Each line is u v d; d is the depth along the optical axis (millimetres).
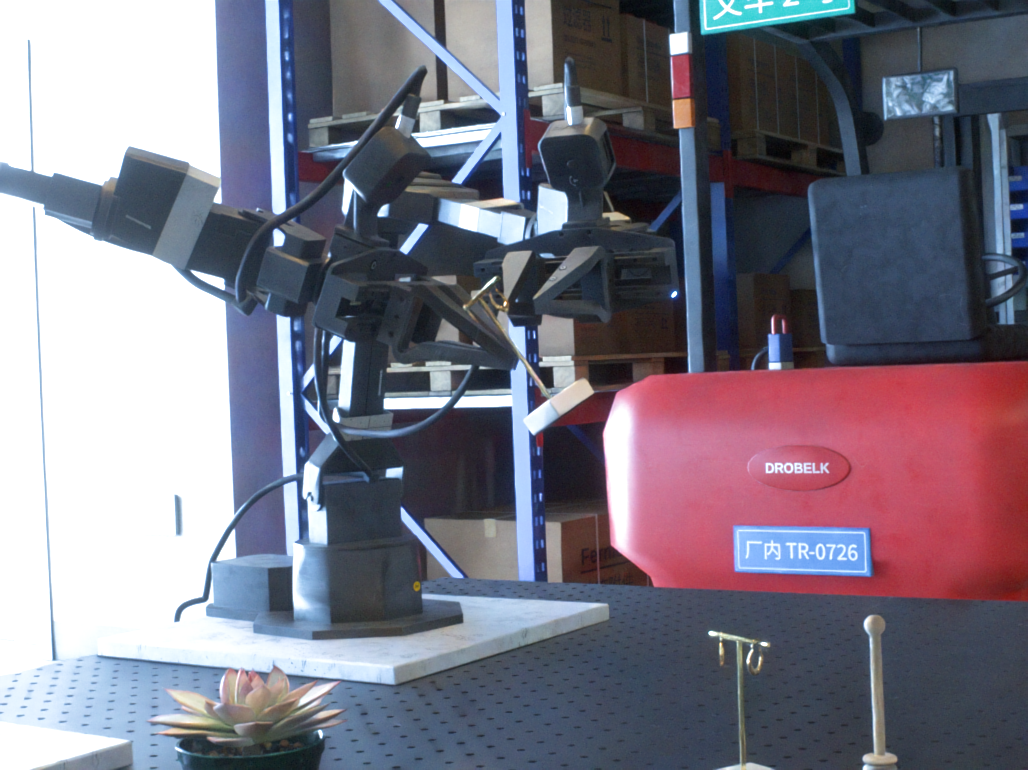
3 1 6503
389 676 1388
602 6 5778
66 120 6323
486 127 5516
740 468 3857
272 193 5835
